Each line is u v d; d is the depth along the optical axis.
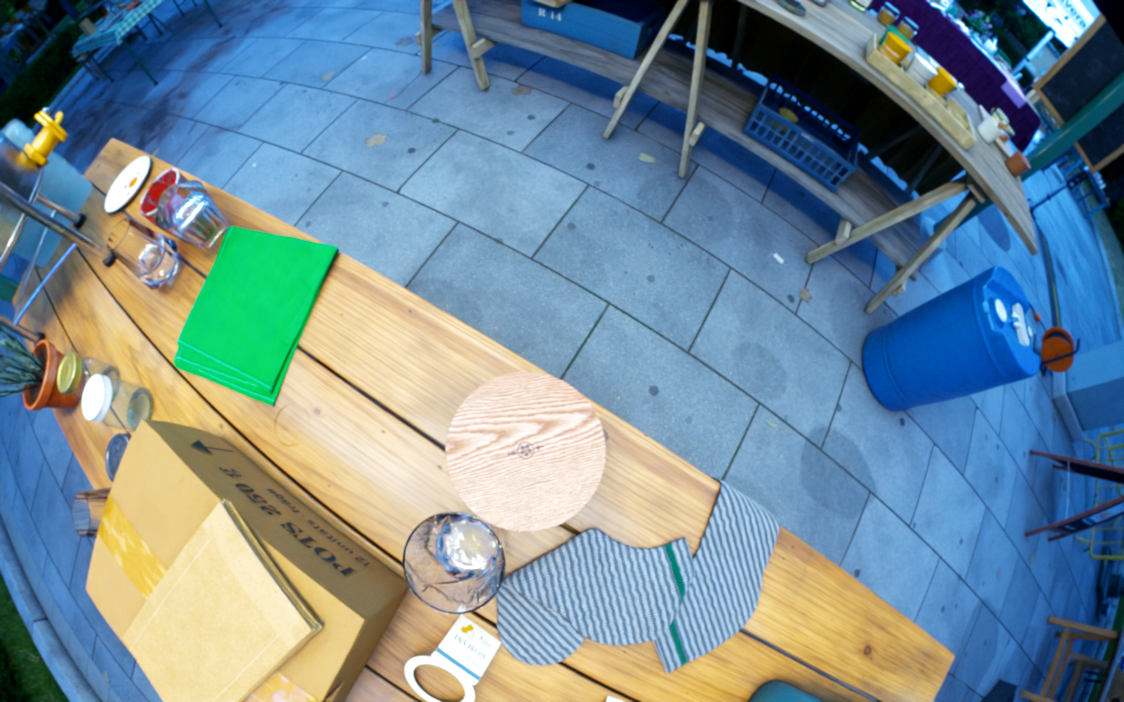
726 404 1.242
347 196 1.343
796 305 1.297
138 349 0.428
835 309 1.301
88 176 0.493
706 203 1.351
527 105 1.415
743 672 0.380
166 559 0.262
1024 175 0.599
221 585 0.249
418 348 0.427
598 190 1.349
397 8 1.572
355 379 0.422
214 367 0.420
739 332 1.277
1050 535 1.158
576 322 1.273
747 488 1.204
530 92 1.426
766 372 1.258
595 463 0.304
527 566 0.383
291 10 1.629
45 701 0.865
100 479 0.400
